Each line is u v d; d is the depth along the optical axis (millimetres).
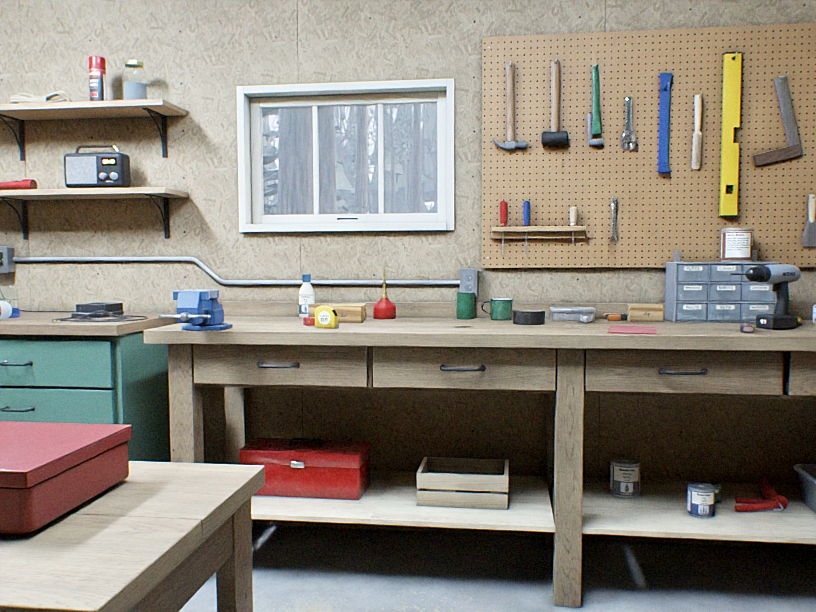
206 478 1337
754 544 2916
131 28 3107
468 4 2917
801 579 2620
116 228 3177
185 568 1125
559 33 2879
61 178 3195
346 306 2740
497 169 2923
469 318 2875
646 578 2632
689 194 2834
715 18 2801
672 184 2840
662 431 2933
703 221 2834
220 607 1334
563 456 2383
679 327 2518
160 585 1044
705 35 2787
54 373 2595
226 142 3086
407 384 2437
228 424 3055
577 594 2408
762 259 2815
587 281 2931
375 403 3079
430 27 2943
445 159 3031
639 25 2838
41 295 3245
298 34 3015
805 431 2861
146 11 3093
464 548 2911
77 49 3144
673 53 2807
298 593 2523
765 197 2799
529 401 2994
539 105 2885
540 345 2320
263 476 1413
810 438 2860
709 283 2701
